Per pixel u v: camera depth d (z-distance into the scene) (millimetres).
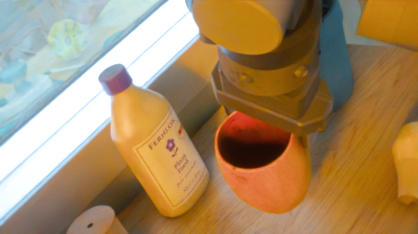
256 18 411
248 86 533
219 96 617
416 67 938
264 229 806
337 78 906
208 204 890
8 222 847
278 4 411
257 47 441
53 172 891
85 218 835
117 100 812
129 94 811
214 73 621
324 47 864
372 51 1018
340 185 811
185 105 1035
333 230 757
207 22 435
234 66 517
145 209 941
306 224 783
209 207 884
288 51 485
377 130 864
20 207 856
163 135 843
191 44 1028
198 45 1037
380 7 415
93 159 926
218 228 843
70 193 907
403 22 416
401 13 413
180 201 881
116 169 957
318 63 569
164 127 844
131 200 989
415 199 741
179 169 870
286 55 489
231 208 863
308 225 780
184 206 888
